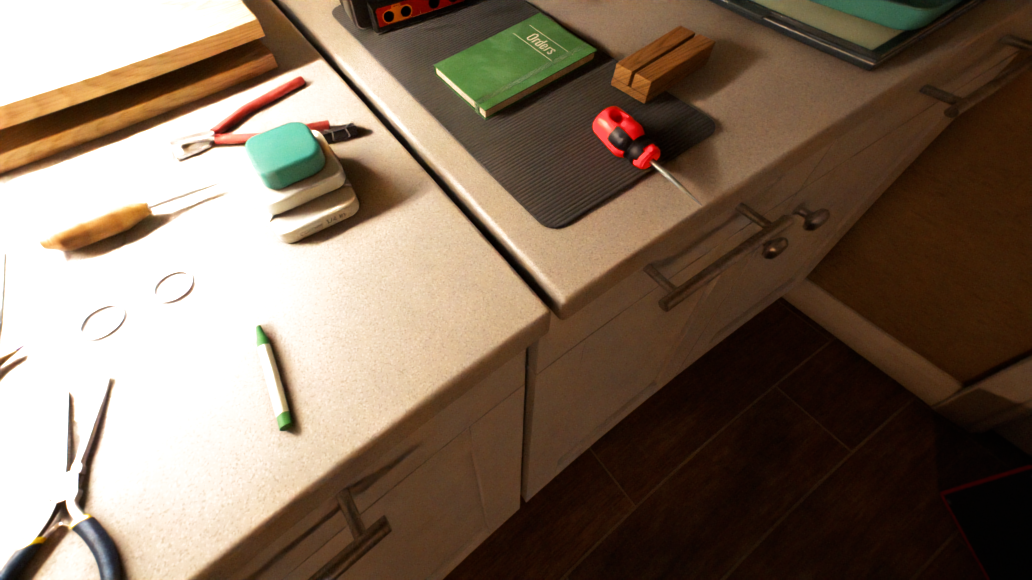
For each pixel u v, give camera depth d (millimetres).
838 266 1209
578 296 387
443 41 585
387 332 375
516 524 1097
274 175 405
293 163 408
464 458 611
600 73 533
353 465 333
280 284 406
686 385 1243
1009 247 950
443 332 372
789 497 1111
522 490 995
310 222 422
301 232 423
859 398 1218
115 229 435
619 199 436
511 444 670
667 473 1139
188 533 312
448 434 495
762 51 538
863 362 1264
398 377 354
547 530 1089
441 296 389
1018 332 1010
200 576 302
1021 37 743
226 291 405
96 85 490
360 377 356
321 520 432
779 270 1050
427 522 688
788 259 1022
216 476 328
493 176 457
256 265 418
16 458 346
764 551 1061
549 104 510
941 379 1159
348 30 608
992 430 1178
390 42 590
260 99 531
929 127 855
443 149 486
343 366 362
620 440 1179
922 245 1050
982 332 1055
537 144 477
